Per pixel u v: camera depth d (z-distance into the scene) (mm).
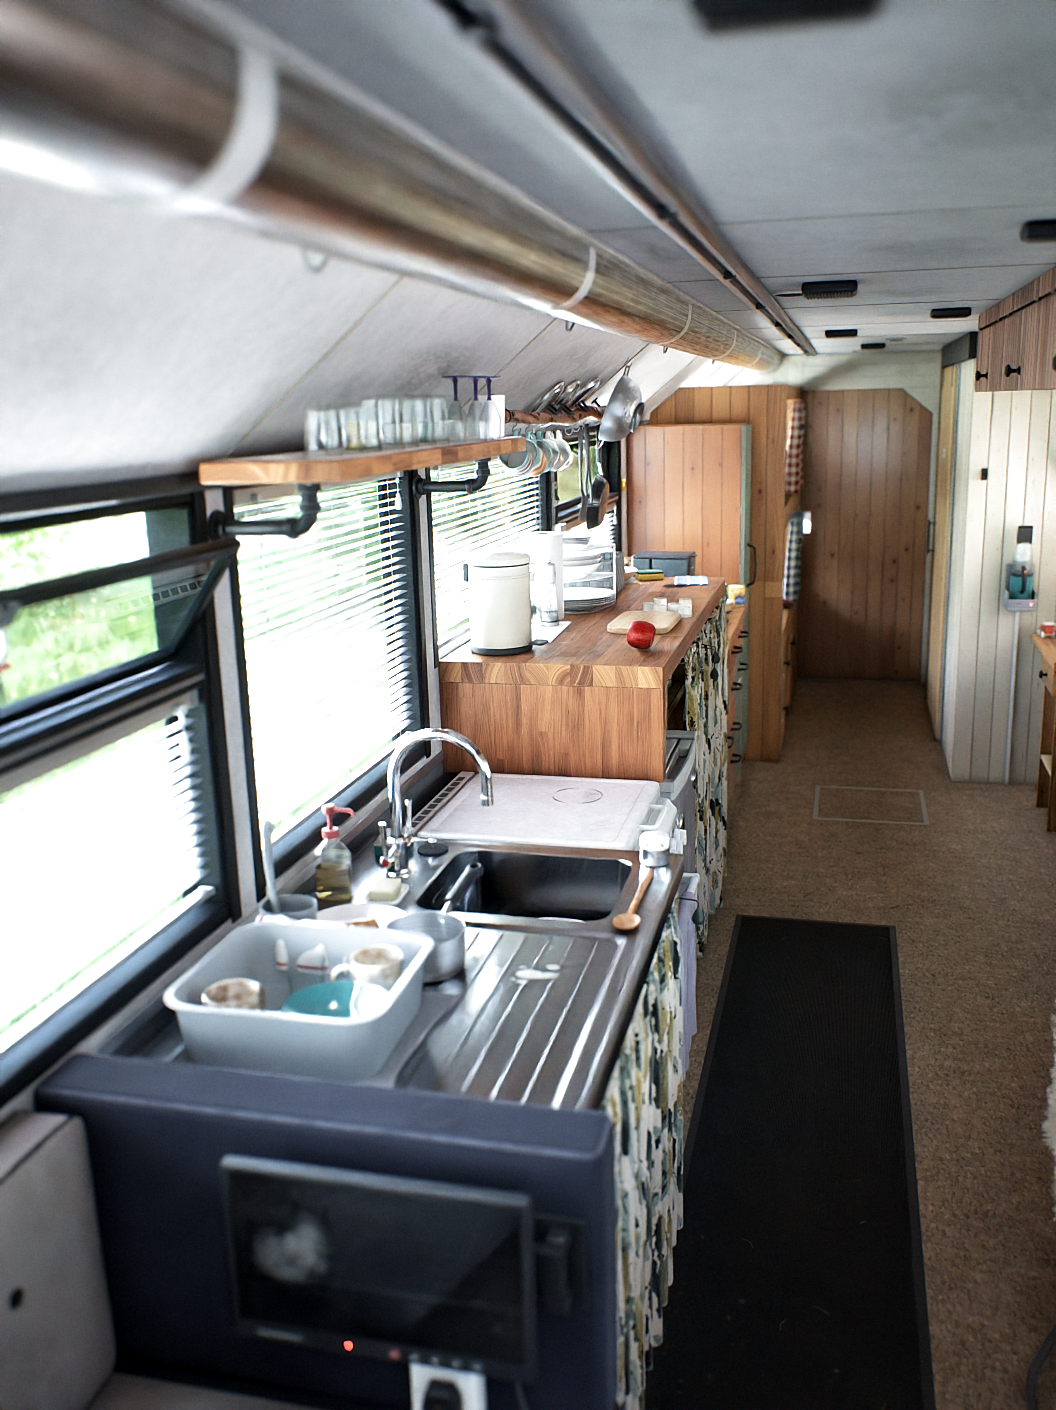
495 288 1753
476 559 3204
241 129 913
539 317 2747
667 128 1240
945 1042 3569
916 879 4776
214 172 922
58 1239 1518
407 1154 1488
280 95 962
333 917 2304
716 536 5780
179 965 1982
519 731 3189
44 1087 1610
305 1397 1623
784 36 935
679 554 5118
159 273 1332
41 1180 1488
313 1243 1465
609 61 991
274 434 2107
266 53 913
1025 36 952
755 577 5956
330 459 1883
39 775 1646
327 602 2589
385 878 2429
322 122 1039
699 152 1364
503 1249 1404
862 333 5362
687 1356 2414
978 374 3911
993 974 3979
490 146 1304
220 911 2115
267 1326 1514
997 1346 2426
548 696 3148
